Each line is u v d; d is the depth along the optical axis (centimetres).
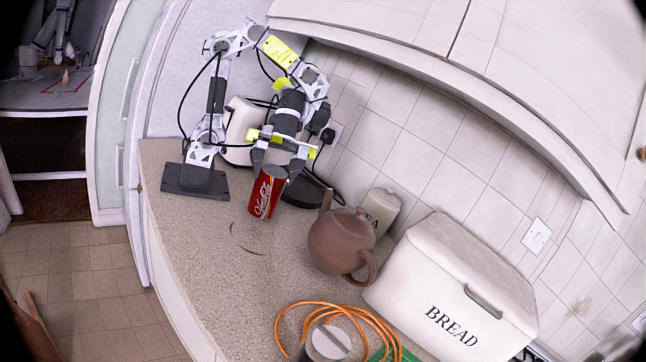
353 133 81.4
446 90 60.1
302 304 38.3
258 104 69.5
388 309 41.6
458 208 61.8
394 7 39.3
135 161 61.1
